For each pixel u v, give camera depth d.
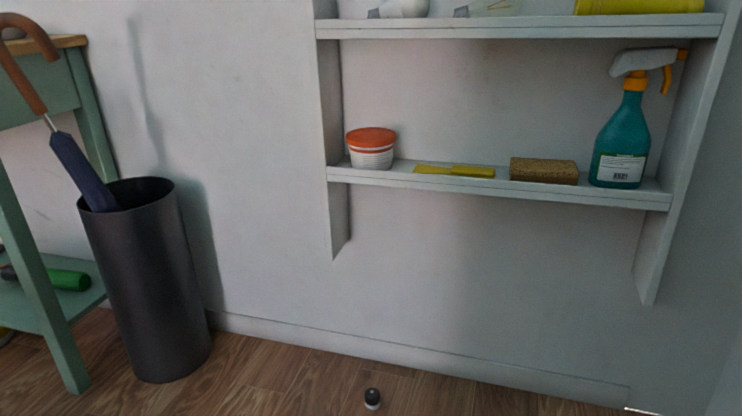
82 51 1.079
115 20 1.018
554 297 0.998
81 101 1.076
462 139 0.907
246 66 0.974
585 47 0.779
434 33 0.733
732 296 0.888
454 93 0.874
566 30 0.679
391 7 0.771
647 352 0.990
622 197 0.757
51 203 1.337
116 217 0.969
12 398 1.157
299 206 1.090
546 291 0.997
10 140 1.274
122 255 1.008
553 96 0.826
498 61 0.828
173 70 1.030
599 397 1.065
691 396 1.005
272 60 0.952
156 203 1.006
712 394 0.989
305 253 1.146
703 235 0.855
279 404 1.109
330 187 0.930
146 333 1.103
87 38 1.059
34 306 1.042
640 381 1.026
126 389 1.167
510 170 0.821
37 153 1.266
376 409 1.085
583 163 0.861
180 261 1.097
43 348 1.311
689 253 0.876
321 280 1.168
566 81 0.810
